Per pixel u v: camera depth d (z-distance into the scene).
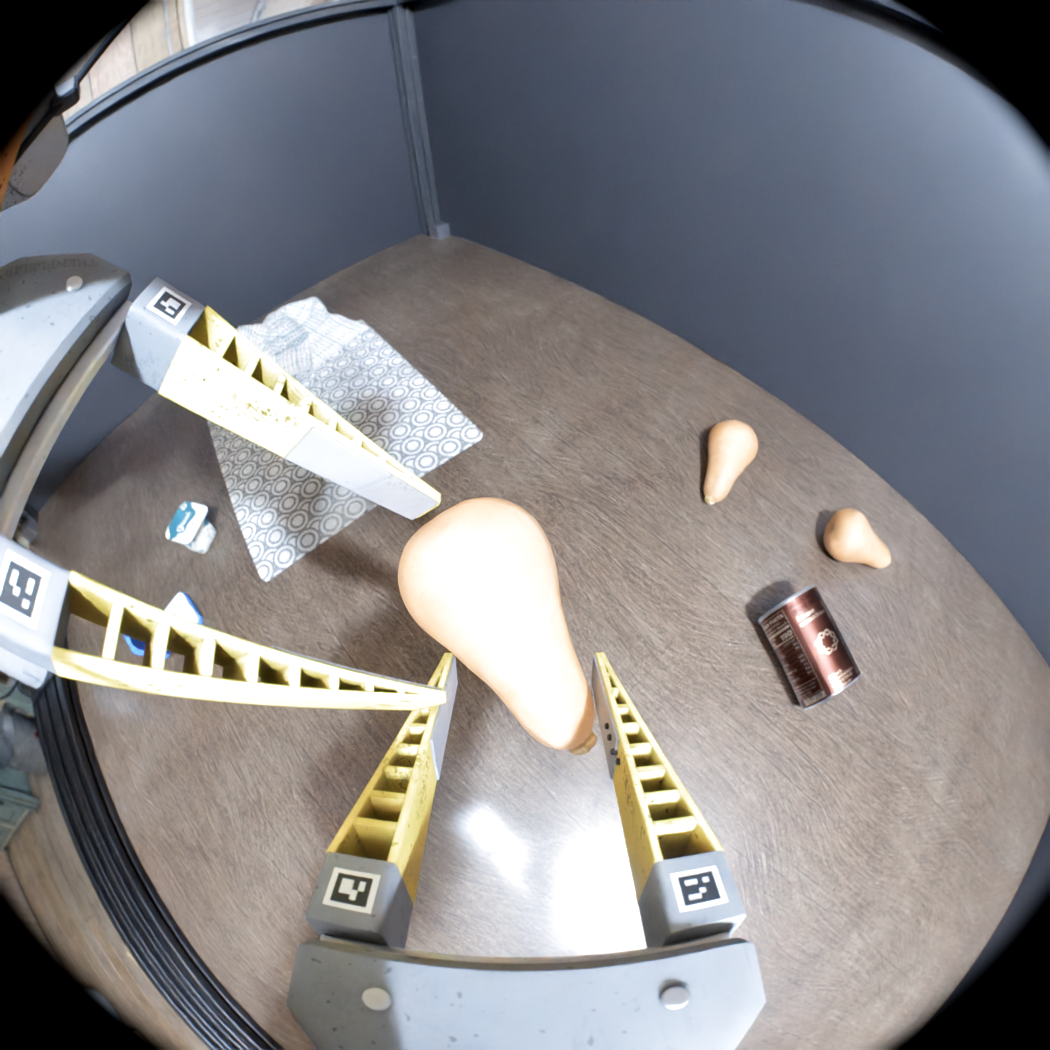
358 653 0.470
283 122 0.560
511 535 0.177
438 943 0.303
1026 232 0.163
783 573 0.498
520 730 0.424
